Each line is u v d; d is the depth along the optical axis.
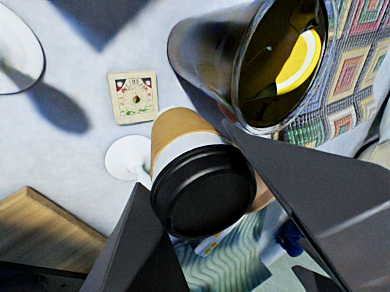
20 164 0.197
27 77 0.161
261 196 0.331
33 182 0.211
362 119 0.482
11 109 0.172
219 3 0.222
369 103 0.485
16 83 0.159
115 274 0.076
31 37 0.152
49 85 0.177
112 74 0.189
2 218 0.195
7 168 0.193
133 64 0.205
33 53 0.156
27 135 0.187
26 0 0.146
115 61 0.195
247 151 0.072
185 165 0.094
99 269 0.079
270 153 0.064
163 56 0.216
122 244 0.086
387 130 0.649
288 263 1.071
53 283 0.259
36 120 0.185
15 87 0.161
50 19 0.157
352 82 0.435
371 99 0.489
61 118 0.194
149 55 0.208
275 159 0.061
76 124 0.204
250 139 0.077
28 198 0.199
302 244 0.258
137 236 0.096
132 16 0.184
